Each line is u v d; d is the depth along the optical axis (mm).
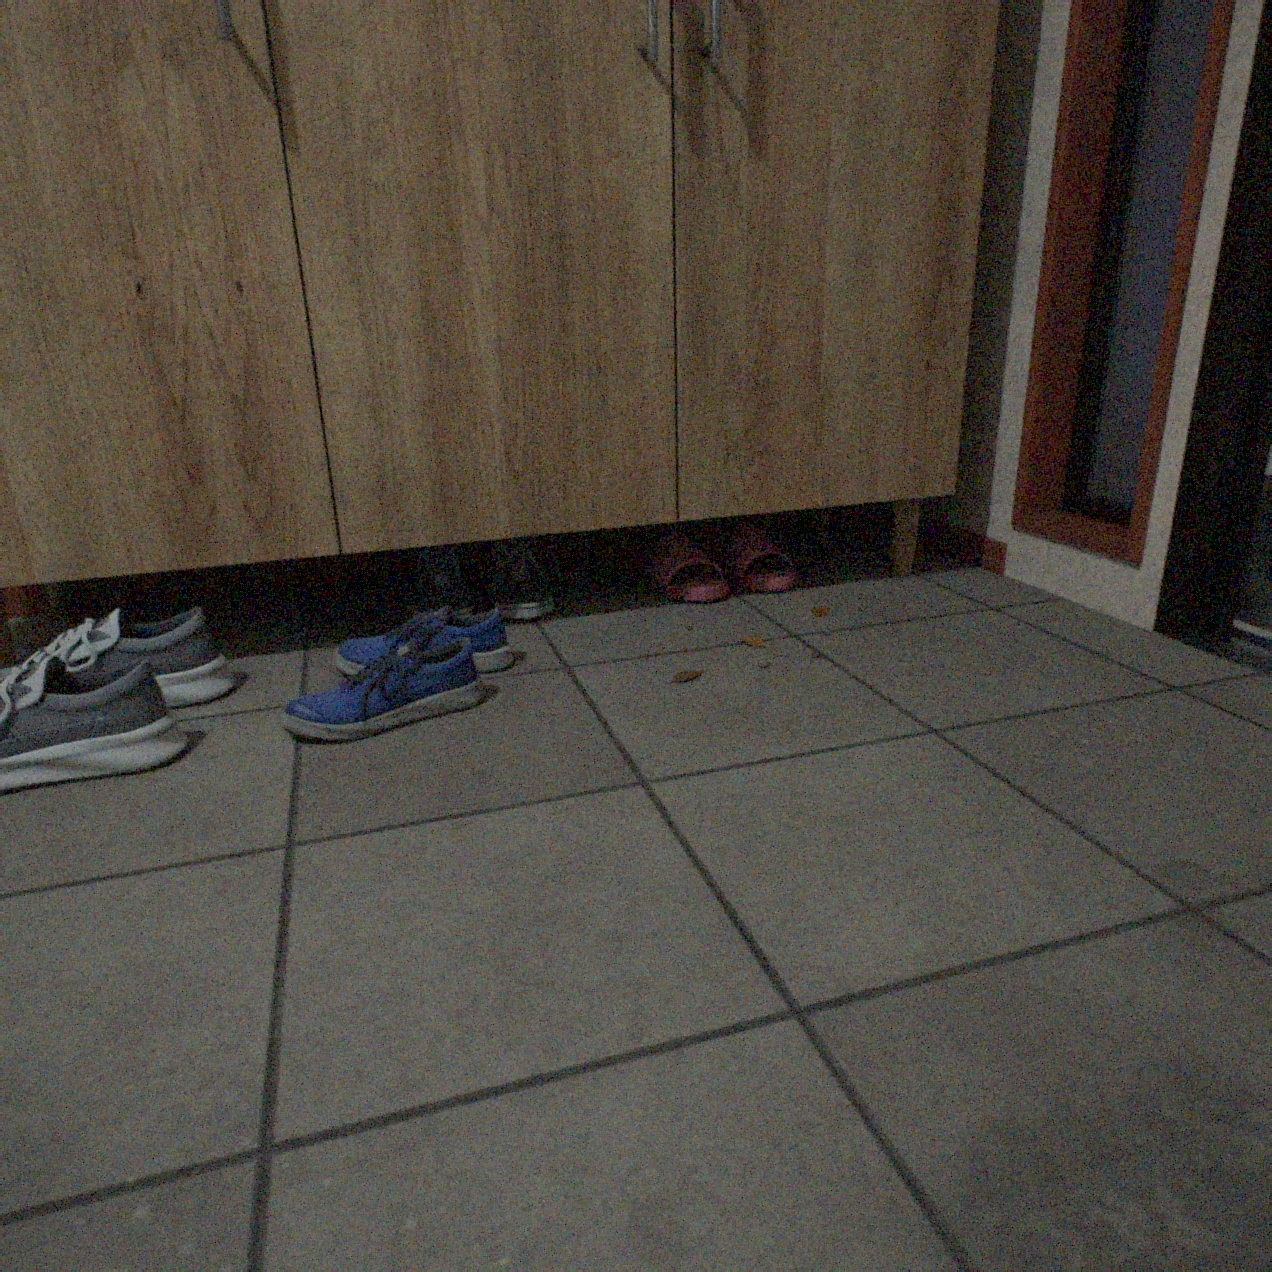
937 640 1137
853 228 1155
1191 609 1105
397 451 1077
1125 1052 509
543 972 585
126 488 1004
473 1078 505
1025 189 1255
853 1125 469
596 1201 433
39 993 579
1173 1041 516
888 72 1106
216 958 606
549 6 978
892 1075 499
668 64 1031
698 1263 404
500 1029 539
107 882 693
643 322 1114
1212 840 704
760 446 1212
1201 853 688
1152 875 664
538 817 765
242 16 902
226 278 969
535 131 1012
